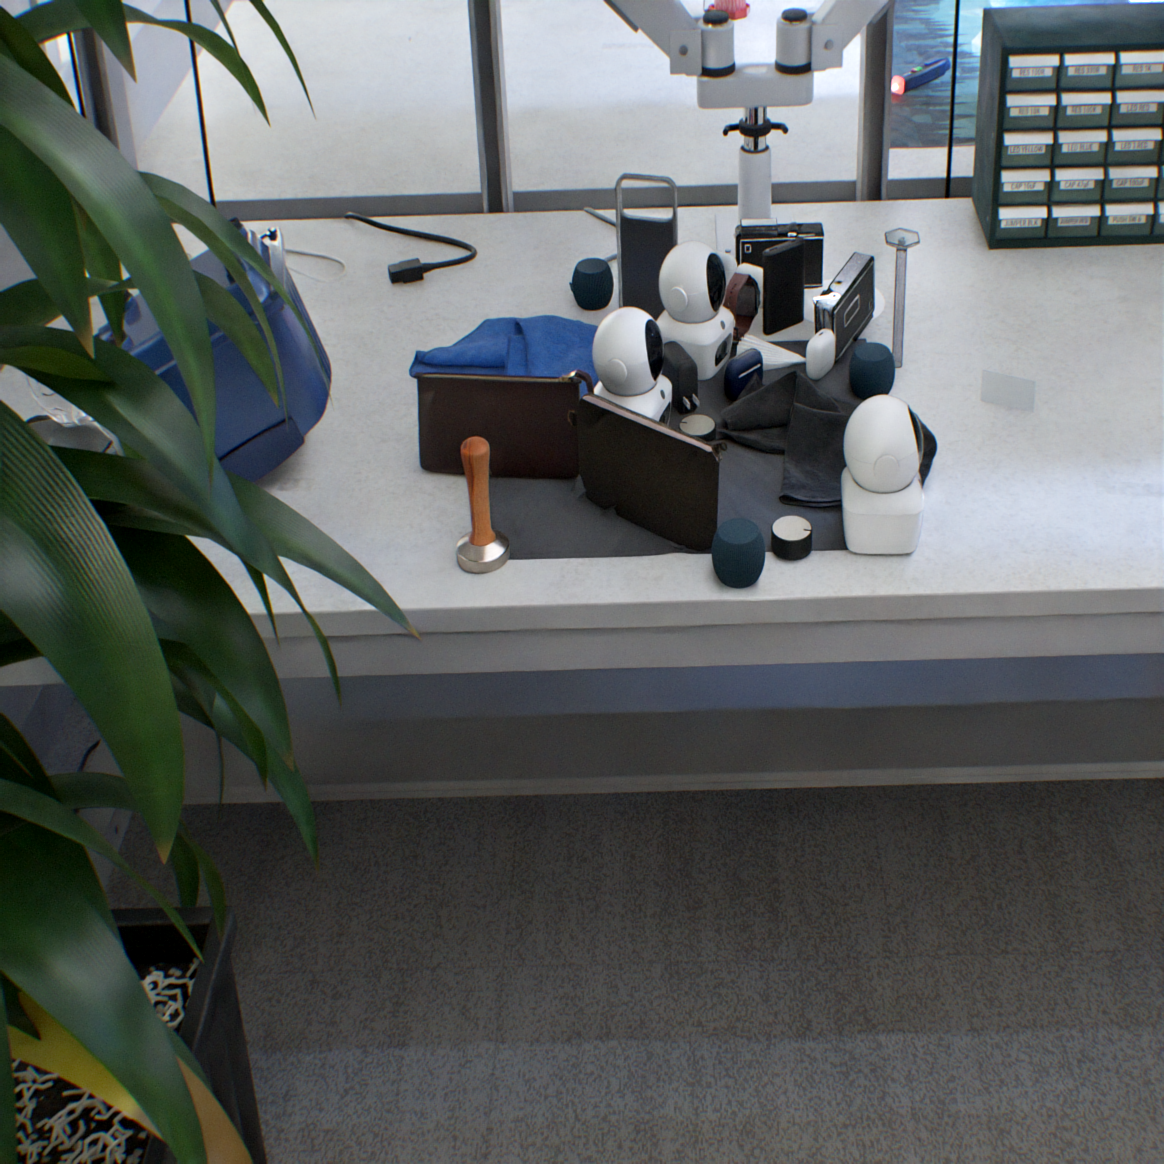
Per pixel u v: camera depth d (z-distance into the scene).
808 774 2.408
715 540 1.741
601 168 2.623
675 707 2.525
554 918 2.629
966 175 2.557
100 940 1.233
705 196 2.568
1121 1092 2.340
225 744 2.491
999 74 2.250
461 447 1.744
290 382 1.864
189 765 2.457
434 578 1.778
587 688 2.566
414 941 2.601
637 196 2.568
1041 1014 2.451
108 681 1.045
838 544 1.801
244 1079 1.760
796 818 2.787
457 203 2.573
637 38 3.092
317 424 2.036
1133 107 2.266
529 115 2.808
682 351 2.017
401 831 2.792
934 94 2.822
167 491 1.292
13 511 1.031
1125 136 2.275
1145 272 2.284
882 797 2.819
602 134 2.732
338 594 1.761
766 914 2.622
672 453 1.778
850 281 2.107
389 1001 2.509
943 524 1.826
